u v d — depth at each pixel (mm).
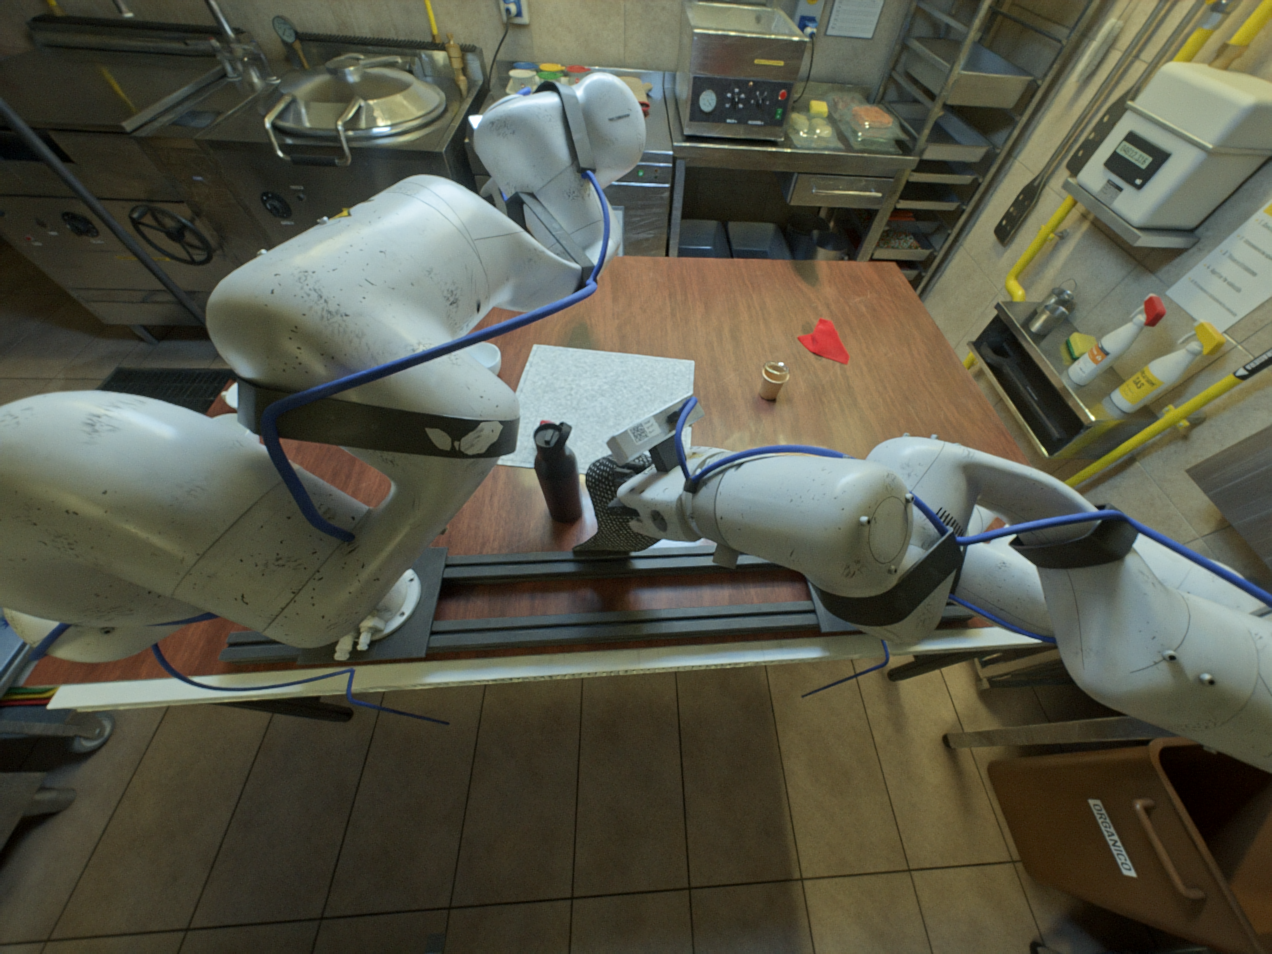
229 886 1093
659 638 714
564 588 759
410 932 1069
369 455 221
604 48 1938
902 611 253
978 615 452
